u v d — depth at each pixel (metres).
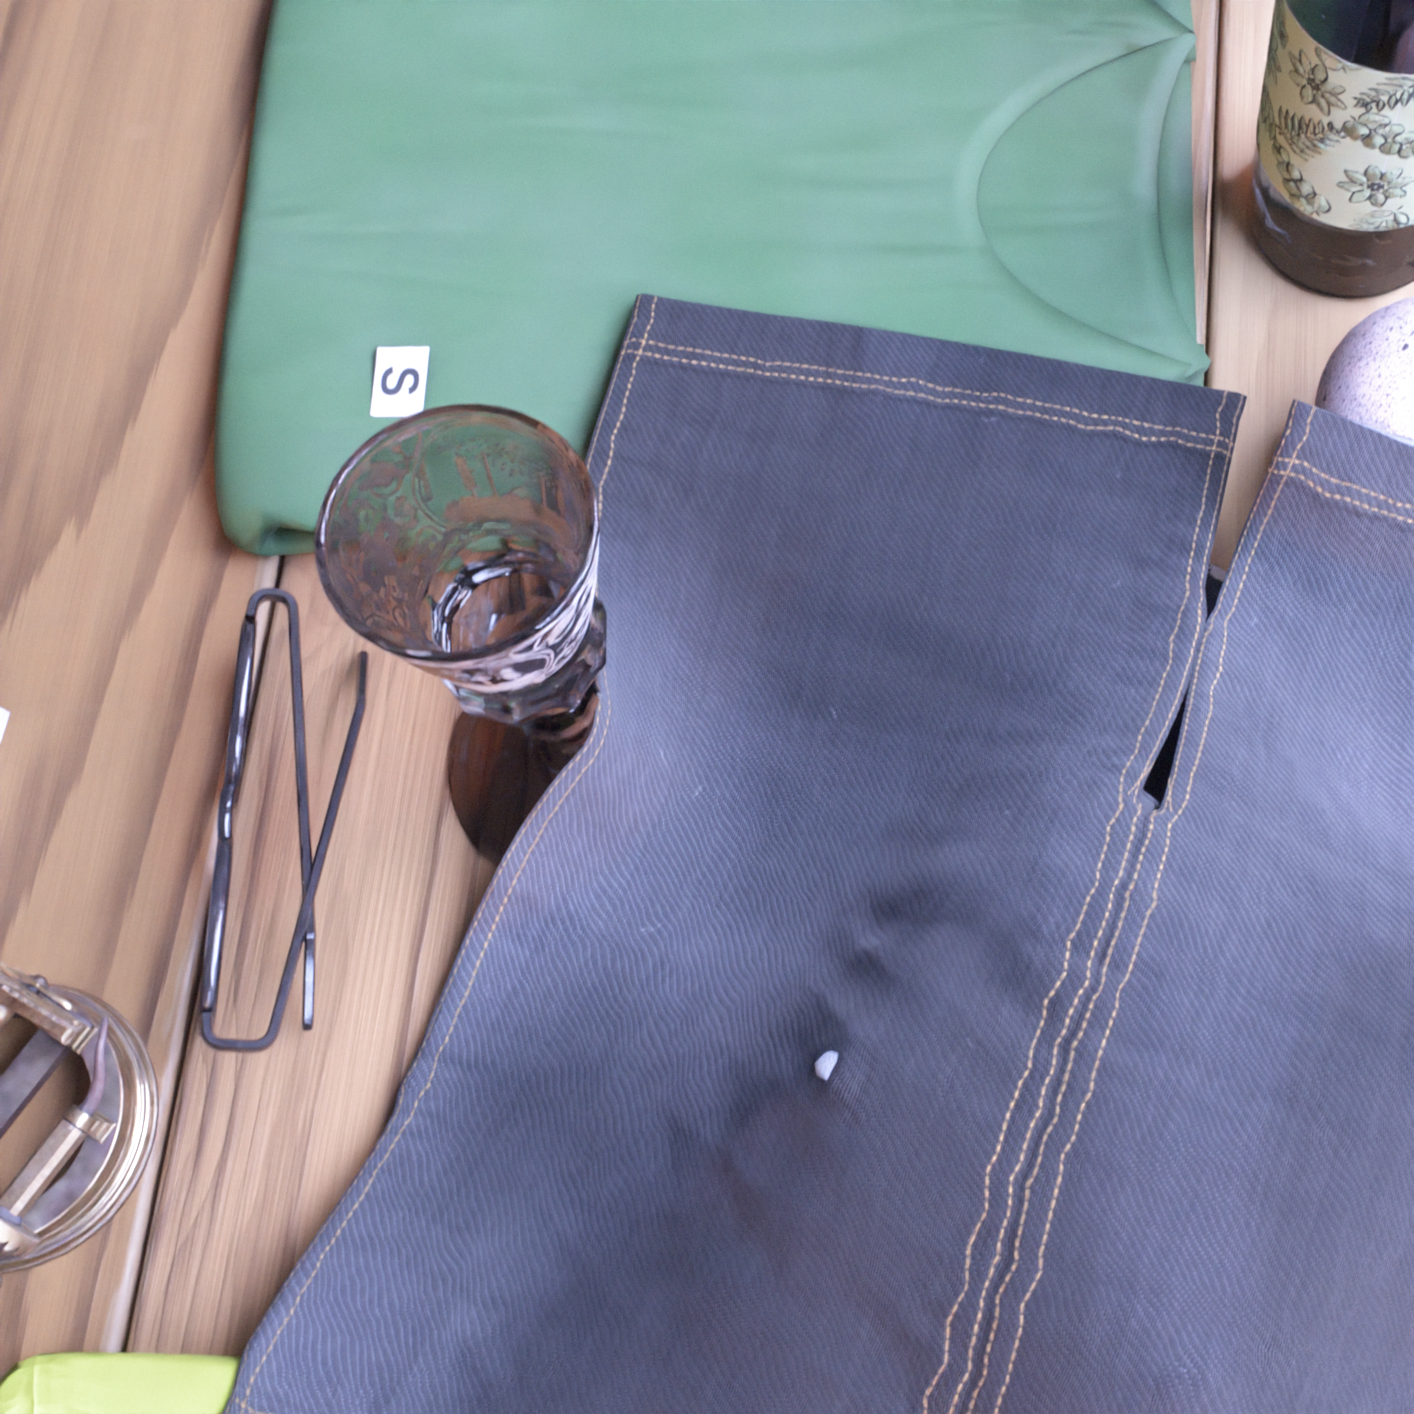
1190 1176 0.576
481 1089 0.649
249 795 0.694
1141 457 0.713
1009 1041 0.588
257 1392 0.588
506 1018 0.657
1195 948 0.608
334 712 0.703
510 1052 0.653
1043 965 0.600
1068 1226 0.569
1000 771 0.656
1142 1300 0.562
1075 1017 0.593
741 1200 0.587
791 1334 0.572
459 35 0.777
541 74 0.774
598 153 0.764
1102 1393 0.557
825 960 0.627
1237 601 0.691
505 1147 0.635
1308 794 0.657
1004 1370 0.562
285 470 0.712
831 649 0.696
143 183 0.776
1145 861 0.619
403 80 0.772
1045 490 0.708
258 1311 0.638
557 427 0.722
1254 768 0.655
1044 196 0.759
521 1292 0.600
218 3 0.803
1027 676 0.679
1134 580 0.691
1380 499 0.678
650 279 0.746
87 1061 0.649
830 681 0.693
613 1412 0.574
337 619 0.715
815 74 0.773
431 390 0.727
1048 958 0.601
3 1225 0.609
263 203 0.759
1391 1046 0.604
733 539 0.703
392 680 0.707
